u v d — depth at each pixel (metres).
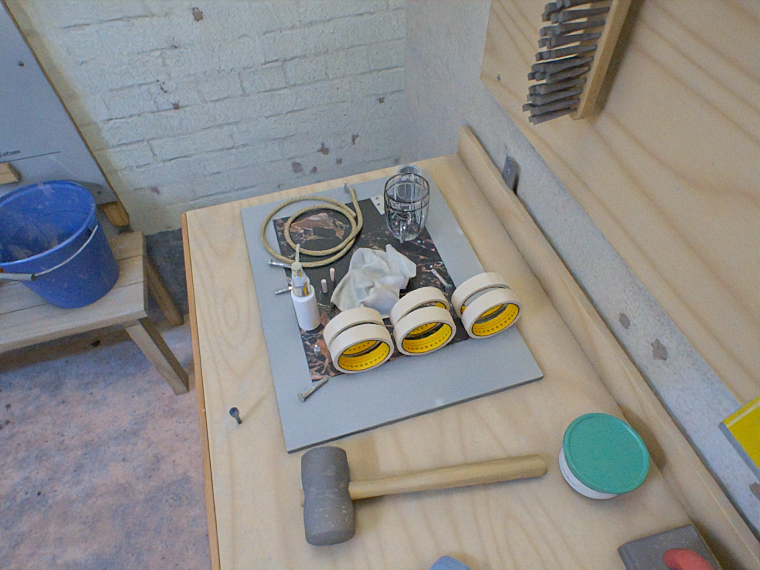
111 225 1.547
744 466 0.590
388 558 0.645
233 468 0.721
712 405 0.613
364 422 0.743
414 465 0.715
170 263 1.731
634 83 0.574
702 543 0.613
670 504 0.674
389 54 1.381
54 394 1.764
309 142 1.520
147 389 1.763
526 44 0.764
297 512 0.682
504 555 0.643
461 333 0.829
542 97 0.578
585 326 0.790
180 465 1.598
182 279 1.804
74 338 1.879
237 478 0.712
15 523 1.512
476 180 1.060
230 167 1.509
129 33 1.166
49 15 1.098
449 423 0.750
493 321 0.829
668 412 0.694
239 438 0.747
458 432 0.742
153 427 1.678
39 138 1.238
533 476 0.688
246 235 0.981
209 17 1.187
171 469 1.592
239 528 0.673
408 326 0.741
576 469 0.643
